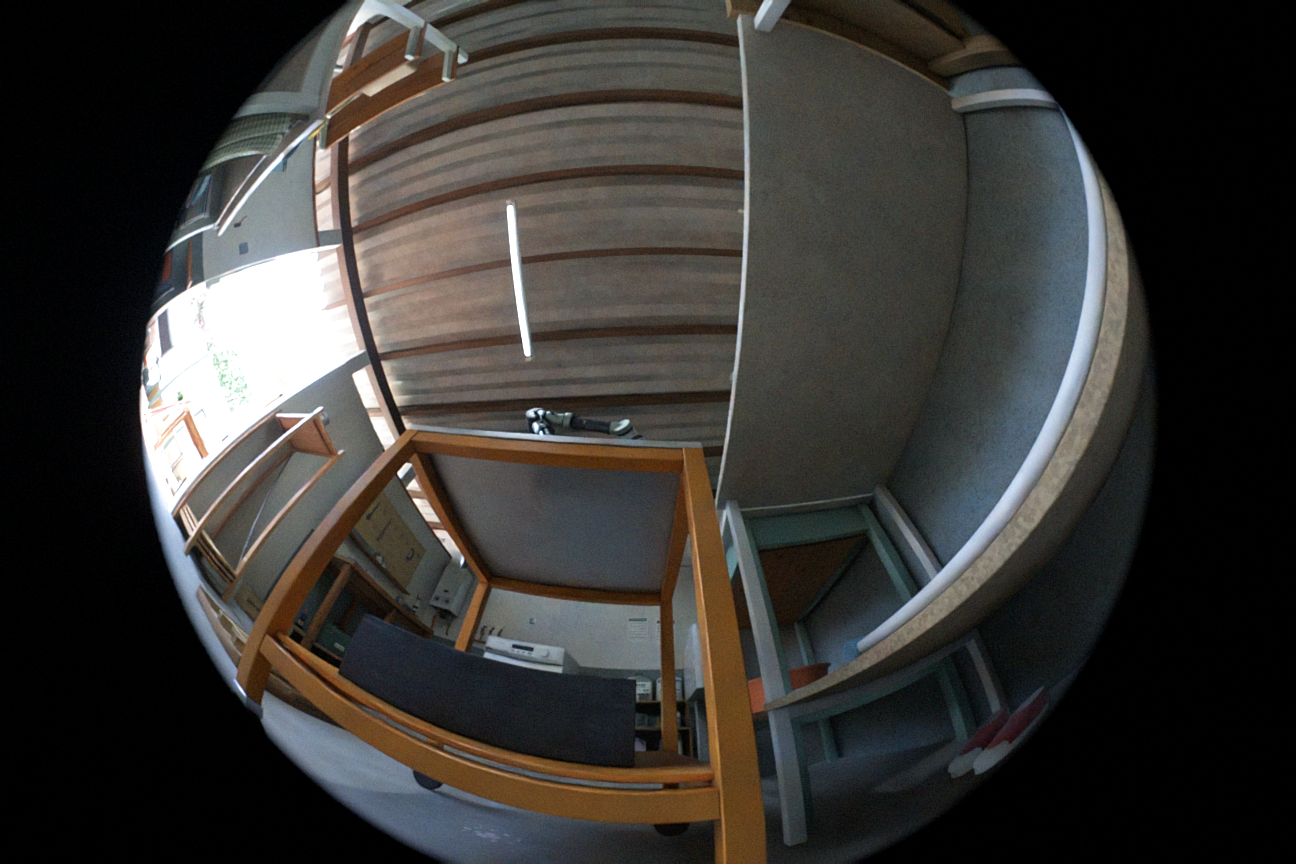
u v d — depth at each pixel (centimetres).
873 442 70.4
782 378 61.4
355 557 174.5
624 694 22.3
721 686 18.1
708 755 96.0
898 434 69.3
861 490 79.8
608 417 299.8
